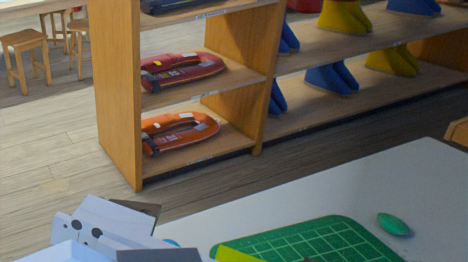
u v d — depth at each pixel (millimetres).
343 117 2152
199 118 2200
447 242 520
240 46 1971
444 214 560
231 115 2178
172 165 1936
